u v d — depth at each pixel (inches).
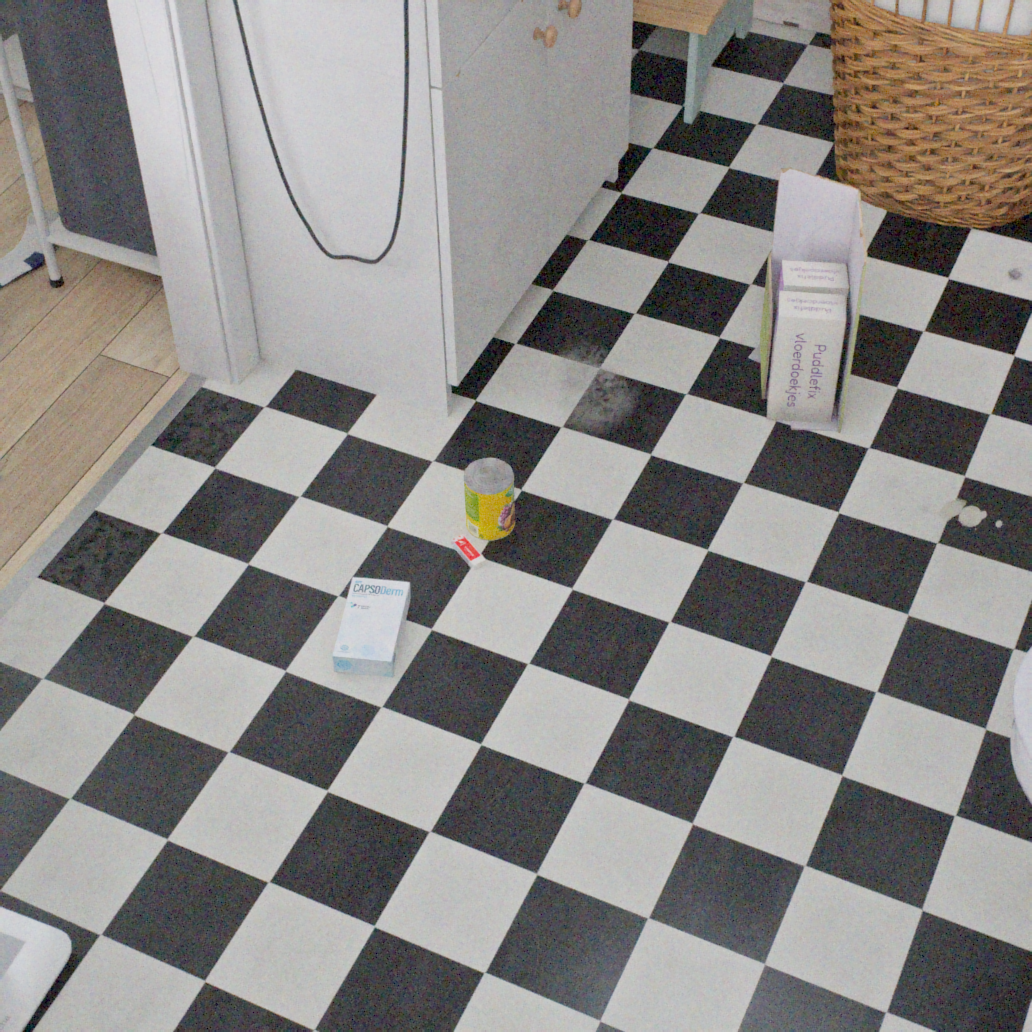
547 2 108.75
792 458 112.53
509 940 89.25
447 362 112.55
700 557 106.87
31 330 122.84
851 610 103.74
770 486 110.86
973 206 126.87
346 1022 86.34
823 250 113.13
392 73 98.90
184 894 91.48
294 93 103.08
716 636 102.60
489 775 96.21
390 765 96.80
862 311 122.30
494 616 103.99
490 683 100.57
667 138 136.98
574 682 100.49
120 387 118.50
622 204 131.28
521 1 104.78
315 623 103.91
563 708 99.24
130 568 107.22
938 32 116.33
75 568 107.31
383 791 95.63
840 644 101.99
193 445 114.50
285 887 91.64
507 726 98.46
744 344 120.18
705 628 103.03
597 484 111.30
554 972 87.96
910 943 88.66
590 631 103.05
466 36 99.12
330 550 107.89
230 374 117.94
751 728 98.01
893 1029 85.49
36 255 127.76
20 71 136.78
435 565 106.87
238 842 93.59
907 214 129.73
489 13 101.08
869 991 86.89
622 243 128.07
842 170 131.70
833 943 88.75
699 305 123.10
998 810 93.98
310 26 99.25
